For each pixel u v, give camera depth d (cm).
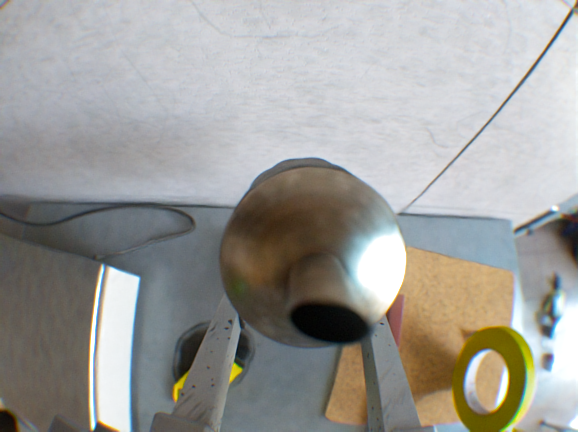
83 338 17.7
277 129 19.3
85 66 11.5
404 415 6.2
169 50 11.9
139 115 17.0
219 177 26.6
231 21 10.6
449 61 11.6
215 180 27.2
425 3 8.6
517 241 121.2
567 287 109.1
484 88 12.7
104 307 20.9
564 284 110.0
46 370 15.7
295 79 14.6
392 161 22.5
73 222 31.9
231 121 18.4
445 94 14.1
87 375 16.4
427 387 25.0
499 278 29.9
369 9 9.6
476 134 17.4
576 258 112.6
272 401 25.0
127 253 30.6
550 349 95.0
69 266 20.1
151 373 25.3
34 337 16.8
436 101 14.9
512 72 10.7
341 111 17.1
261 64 13.5
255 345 27.4
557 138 14.7
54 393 14.9
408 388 7.1
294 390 25.6
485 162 20.7
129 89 14.3
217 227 32.3
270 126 18.9
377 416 6.7
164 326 27.6
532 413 80.1
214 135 19.9
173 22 10.2
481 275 30.1
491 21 8.2
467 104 14.5
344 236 6.4
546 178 21.2
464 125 16.6
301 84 14.9
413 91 14.5
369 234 6.6
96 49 10.6
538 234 123.1
